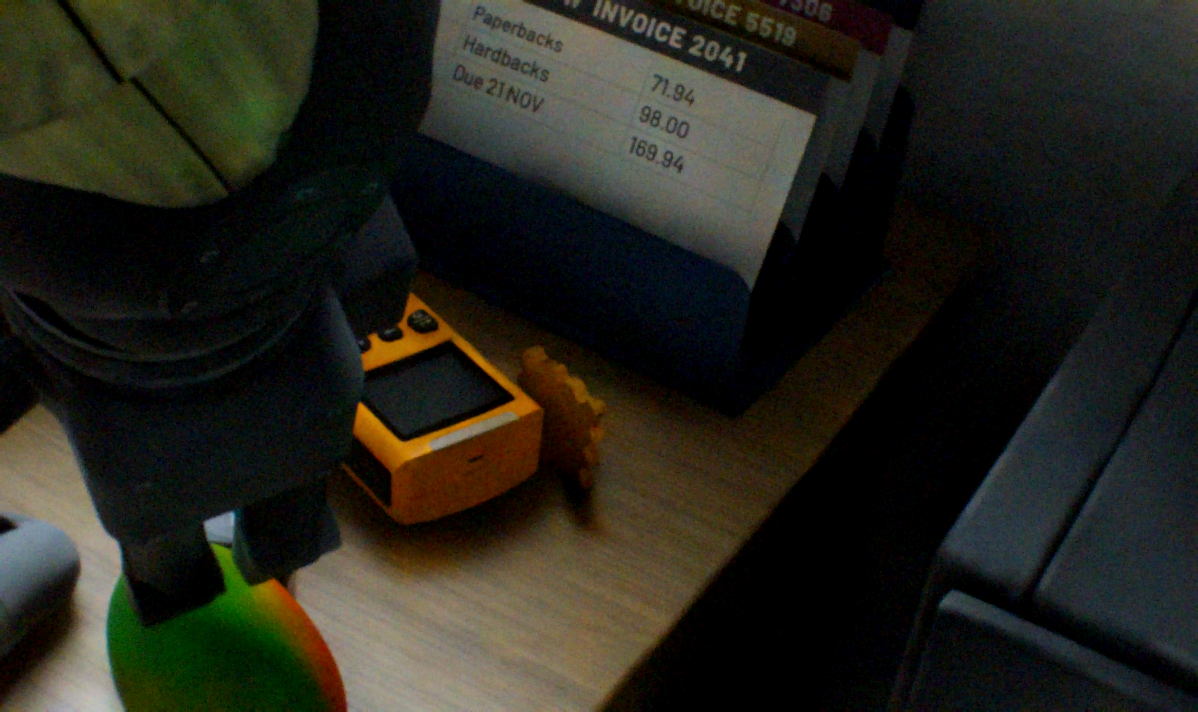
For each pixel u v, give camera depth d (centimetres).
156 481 33.4
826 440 74.4
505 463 67.4
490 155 79.6
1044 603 50.1
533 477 70.4
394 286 37.2
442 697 60.7
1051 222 89.4
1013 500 53.3
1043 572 51.3
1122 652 49.4
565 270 76.9
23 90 17.6
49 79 17.6
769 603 85.2
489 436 66.5
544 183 78.5
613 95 76.8
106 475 32.7
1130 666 49.5
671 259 73.5
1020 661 49.9
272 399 33.4
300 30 22.0
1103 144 86.0
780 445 73.7
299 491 40.5
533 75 78.4
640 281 74.9
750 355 77.8
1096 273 89.4
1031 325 92.7
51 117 17.9
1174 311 62.7
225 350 31.3
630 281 75.2
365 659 61.7
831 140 75.4
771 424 74.8
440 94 80.5
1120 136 85.3
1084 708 49.5
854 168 79.1
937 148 90.8
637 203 76.6
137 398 32.6
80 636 60.7
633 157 76.6
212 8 19.5
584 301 77.1
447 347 70.4
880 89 80.3
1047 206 89.1
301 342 33.8
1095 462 55.2
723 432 74.0
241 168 23.0
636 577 66.6
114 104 19.8
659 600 65.7
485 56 79.4
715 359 74.5
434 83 80.6
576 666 62.6
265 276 26.1
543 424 70.3
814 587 92.5
